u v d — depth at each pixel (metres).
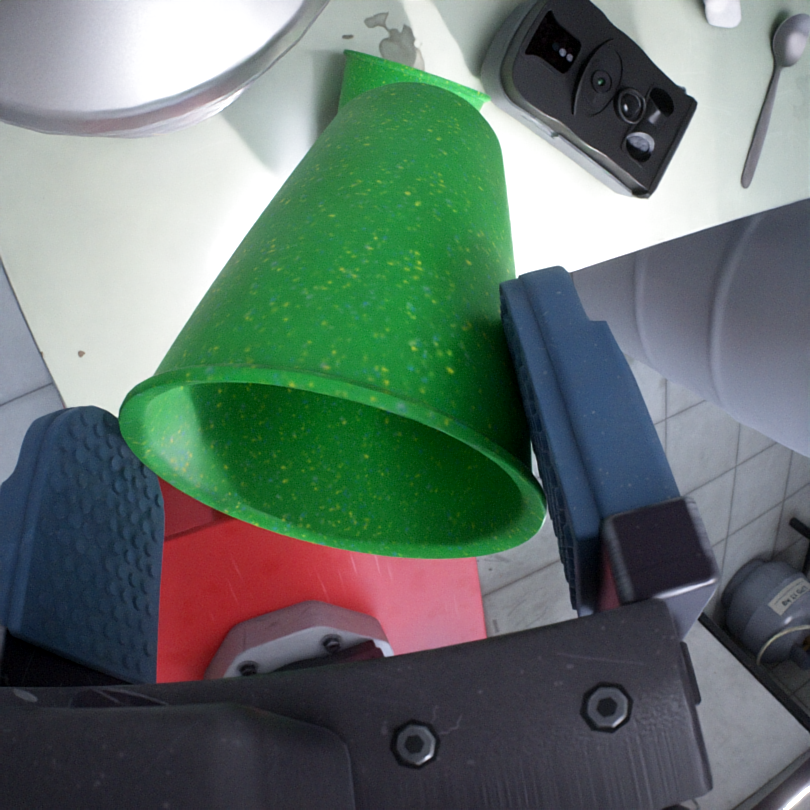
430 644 0.776
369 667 0.057
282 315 0.092
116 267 0.329
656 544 0.061
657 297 1.039
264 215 0.120
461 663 0.055
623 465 0.069
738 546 2.069
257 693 0.058
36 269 0.310
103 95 0.135
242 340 0.090
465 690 0.053
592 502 0.068
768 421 0.896
